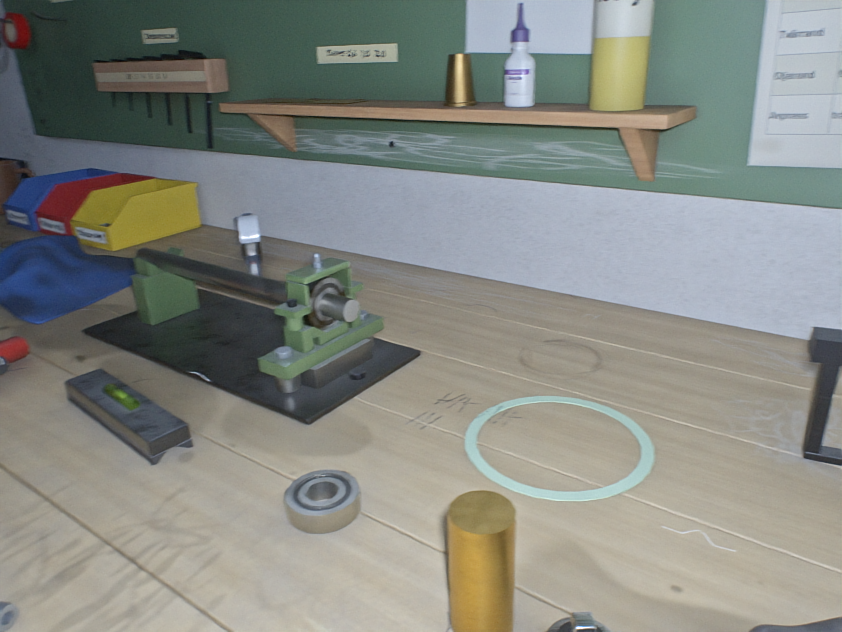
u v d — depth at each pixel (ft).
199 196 3.719
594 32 1.881
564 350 2.040
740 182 1.962
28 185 3.944
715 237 2.135
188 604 1.151
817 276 1.996
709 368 1.895
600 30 1.850
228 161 3.466
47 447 1.635
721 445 1.538
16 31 3.920
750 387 1.785
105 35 3.604
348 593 1.161
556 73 2.183
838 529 1.265
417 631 1.080
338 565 1.225
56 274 2.671
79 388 1.780
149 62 3.263
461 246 2.750
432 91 2.489
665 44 1.958
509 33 2.230
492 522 0.978
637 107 1.903
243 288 2.010
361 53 2.622
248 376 1.909
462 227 2.715
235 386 1.854
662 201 2.197
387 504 1.383
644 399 1.746
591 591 1.145
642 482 1.421
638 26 1.810
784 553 1.219
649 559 1.210
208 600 1.158
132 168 4.031
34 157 4.741
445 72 2.429
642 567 1.193
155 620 1.121
